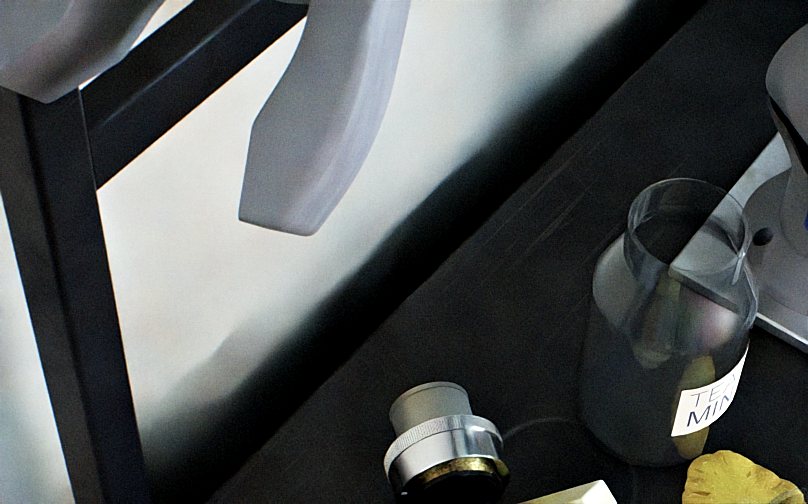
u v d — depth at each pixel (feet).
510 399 3.232
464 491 3.073
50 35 1.602
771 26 3.854
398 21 1.784
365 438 3.142
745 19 3.854
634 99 3.676
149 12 1.813
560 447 3.193
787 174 3.494
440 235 3.647
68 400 2.352
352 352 3.242
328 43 1.598
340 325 3.457
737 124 3.682
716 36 3.812
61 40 1.635
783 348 3.388
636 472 3.189
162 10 2.394
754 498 3.169
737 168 3.616
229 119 2.698
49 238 2.061
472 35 3.274
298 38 2.746
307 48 1.597
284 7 2.250
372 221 3.332
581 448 3.199
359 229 3.302
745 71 3.768
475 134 3.527
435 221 3.587
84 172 2.044
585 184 3.533
